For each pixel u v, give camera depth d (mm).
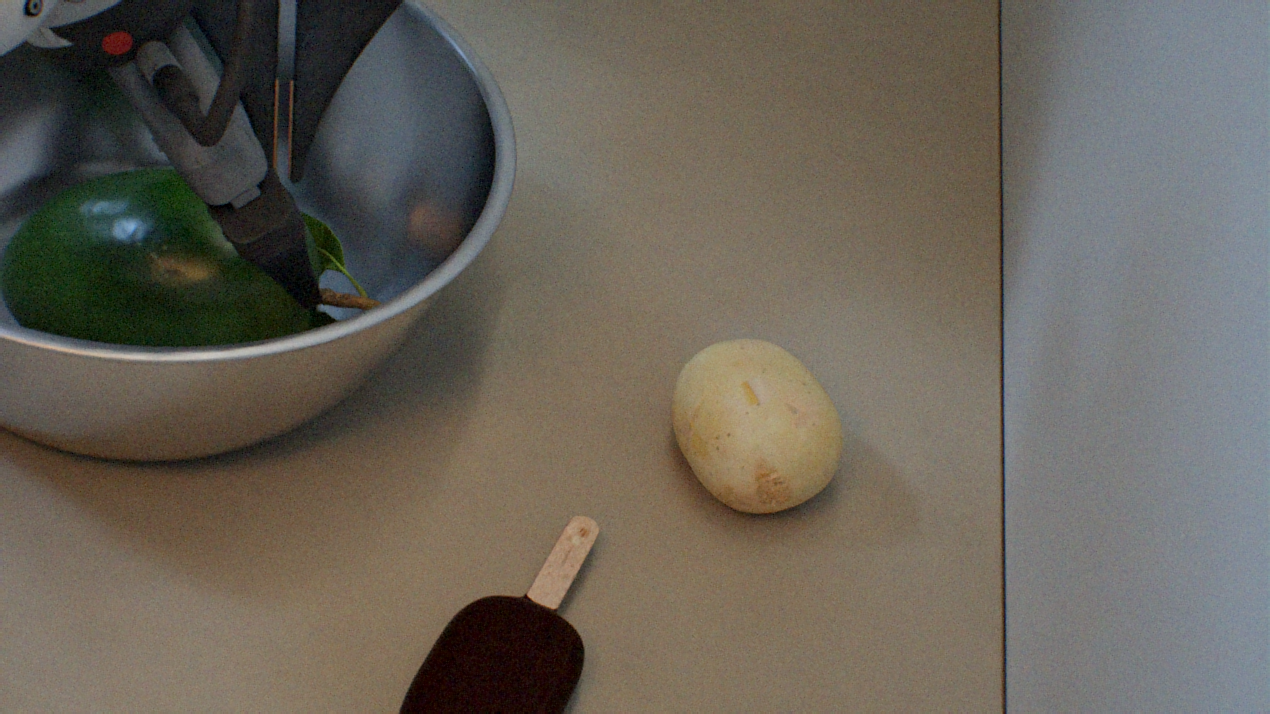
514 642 867
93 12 781
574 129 1129
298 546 916
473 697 846
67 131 1033
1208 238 759
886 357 1048
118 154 1042
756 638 920
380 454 957
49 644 863
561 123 1130
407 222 1005
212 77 813
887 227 1114
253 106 926
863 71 1200
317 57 926
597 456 976
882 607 942
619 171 1111
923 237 1113
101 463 930
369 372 917
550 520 947
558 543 919
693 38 1197
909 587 952
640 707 886
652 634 913
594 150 1120
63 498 914
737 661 910
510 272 1048
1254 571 645
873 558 960
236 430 893
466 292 1035
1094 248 921
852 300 1072
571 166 1108
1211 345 731
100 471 927
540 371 1007
